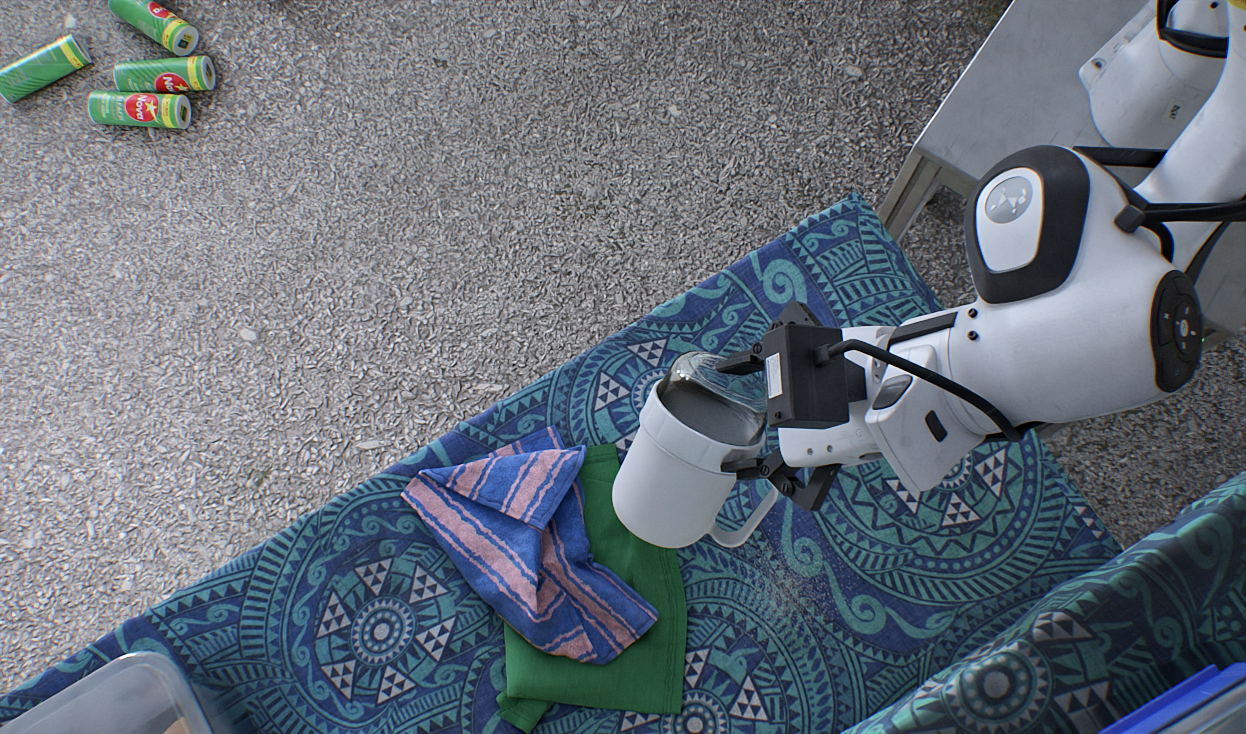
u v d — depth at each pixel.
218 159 2.207
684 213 2.152
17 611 1.973
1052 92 1.306
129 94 2.182
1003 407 0.700
